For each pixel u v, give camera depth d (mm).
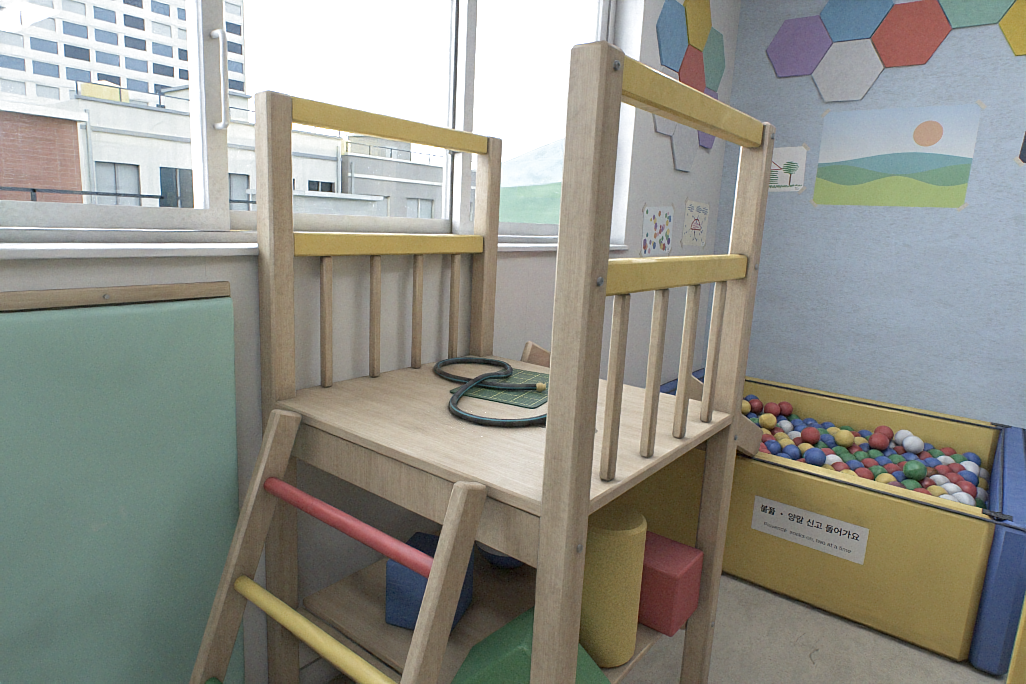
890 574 1890
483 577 1571
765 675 1735
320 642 1021
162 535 1197
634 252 2620
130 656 1184
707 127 1073
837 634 1929
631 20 2411
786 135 3041
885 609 1910
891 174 2794
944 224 2698
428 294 1712
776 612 2024
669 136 2710
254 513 1187
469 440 1147
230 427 1275
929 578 1828
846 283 2955
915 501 1831
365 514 1654
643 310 2772
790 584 2078
